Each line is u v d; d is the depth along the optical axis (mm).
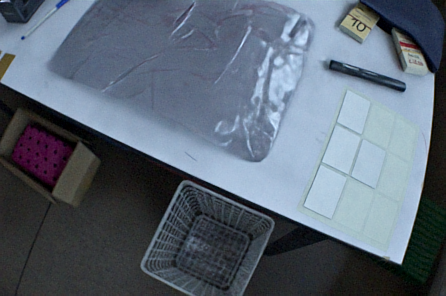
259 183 421
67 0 554
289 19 506
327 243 1249
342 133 436
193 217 1312
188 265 1241
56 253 1279
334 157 425
